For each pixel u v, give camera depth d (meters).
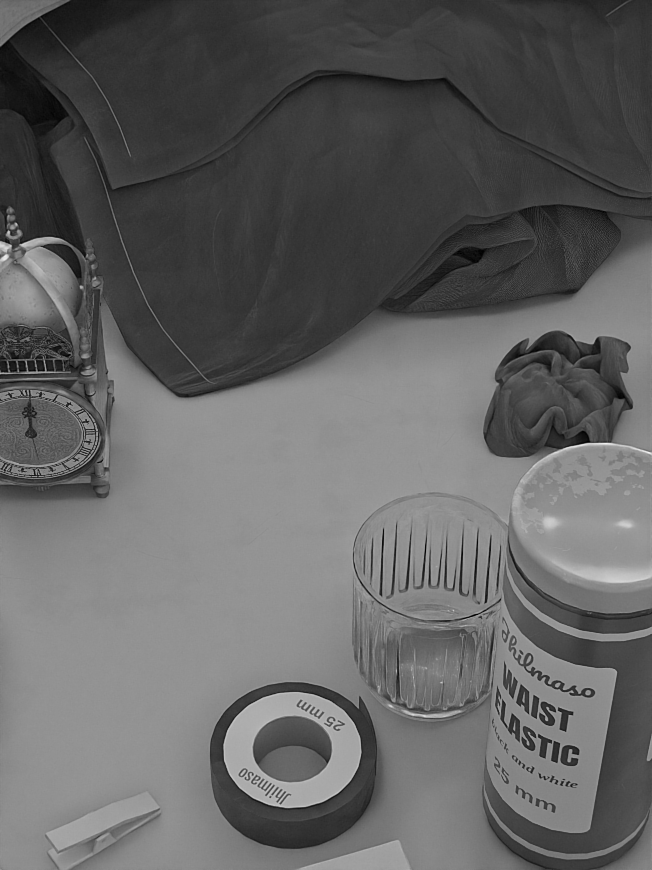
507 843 0.992
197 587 1.103
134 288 1.208
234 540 1.125
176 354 1.203
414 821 1.006
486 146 1.204
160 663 1.070
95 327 1.098
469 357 1.219
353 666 1.069
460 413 1.188
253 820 0.985
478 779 1.023
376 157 1.190
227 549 1.121
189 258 1.212
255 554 1.118
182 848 0.996
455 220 1.197
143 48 1.218
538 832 0.967
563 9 1.222
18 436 1.106
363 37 1.194
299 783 0.991
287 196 1.197
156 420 1.184
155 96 1.215
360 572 0.995
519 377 1.175
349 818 0.996
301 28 1.194
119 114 1.214
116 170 1.208
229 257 1.214
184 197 1.215
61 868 0.986
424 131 1.191
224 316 1.211
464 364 1.215
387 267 1.200
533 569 0.844
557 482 0.868
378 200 1.193
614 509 0.858
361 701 1.025
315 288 1.201
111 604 1.095
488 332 1.233
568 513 0.857
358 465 1.161
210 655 1.073
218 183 1.215
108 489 1.141
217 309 1.212
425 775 1.024
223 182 1.215
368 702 1.053
